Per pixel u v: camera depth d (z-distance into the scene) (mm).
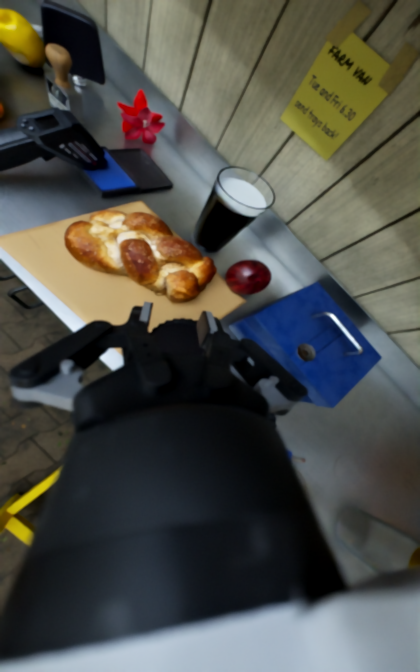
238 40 319
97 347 137
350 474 404
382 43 244
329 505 371
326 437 410
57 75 362
